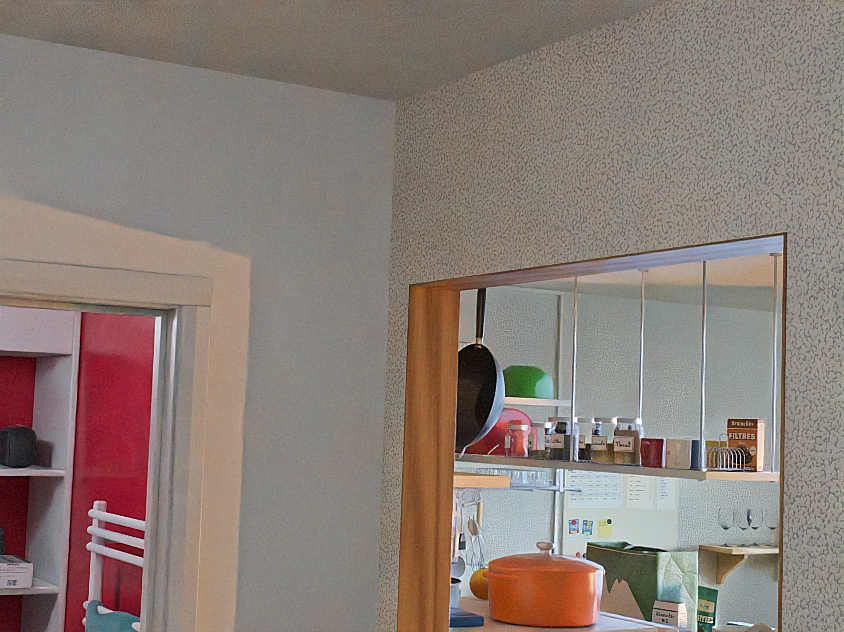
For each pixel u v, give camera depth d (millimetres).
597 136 2038
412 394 2469
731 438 4489
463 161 2358
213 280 2376
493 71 2297
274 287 2434
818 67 1668
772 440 4454
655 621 4678
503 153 2253
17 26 2168
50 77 2249
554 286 5791
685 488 6279
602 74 2038
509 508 5784
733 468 4376
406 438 2458
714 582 6339
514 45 2174
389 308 2545
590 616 2813
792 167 1694
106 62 2299
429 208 2446
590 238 2035
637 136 1957
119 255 2293
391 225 2561
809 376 1645
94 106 2284
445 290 2516
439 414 2496
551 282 5639
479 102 2327
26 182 2221
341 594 2470
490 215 2273
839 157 1629
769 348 6590
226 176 2398
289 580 2420
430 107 2468
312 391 2462
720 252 1873
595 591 2821
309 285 2469
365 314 2524
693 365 6341
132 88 2320
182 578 2306
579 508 5958
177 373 2334
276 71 2390
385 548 2494
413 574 2451
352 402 2501
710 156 1823
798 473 1649
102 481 3829
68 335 4077
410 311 2476
